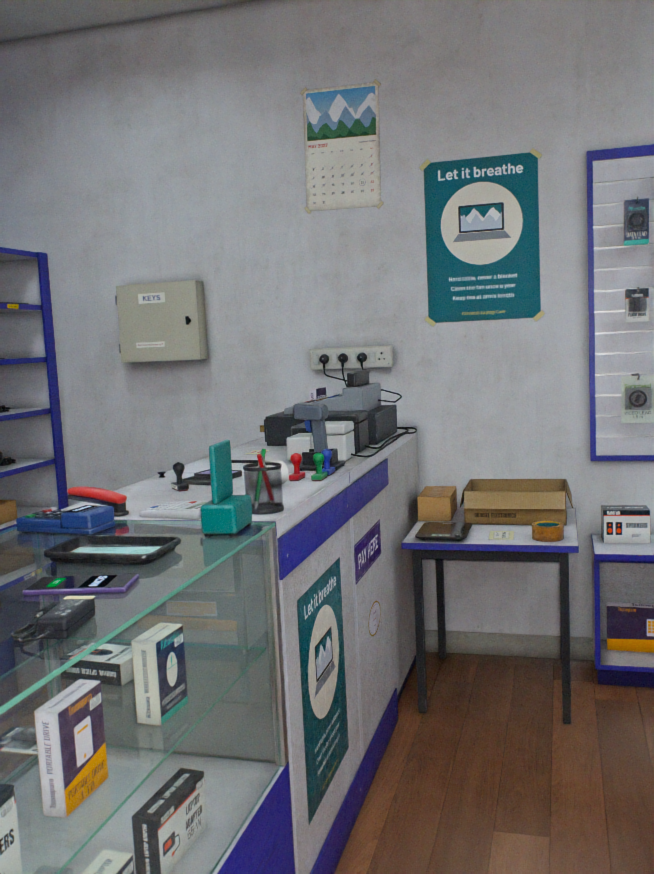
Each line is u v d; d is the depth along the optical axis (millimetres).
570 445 3140
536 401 3153
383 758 2541
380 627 2576
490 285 3145
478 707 2857
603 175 2976
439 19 3079
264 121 3299
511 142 3065
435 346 3228
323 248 3298
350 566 2227
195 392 3518
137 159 3460
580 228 3038
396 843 2111
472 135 3098
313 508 1907
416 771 2456
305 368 3378
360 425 2578
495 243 3122
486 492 2925
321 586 1957
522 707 2841
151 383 3567
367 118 3191
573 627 3219
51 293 3642
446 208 3153
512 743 2596
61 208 3579
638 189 2952
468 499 2937
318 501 1947
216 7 3295
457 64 3082
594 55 2956
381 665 2581
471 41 3059
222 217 3393
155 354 3459
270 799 1601
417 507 3262
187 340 3414
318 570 1938
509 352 3157
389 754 2564
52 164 3565
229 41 3297
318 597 1932
